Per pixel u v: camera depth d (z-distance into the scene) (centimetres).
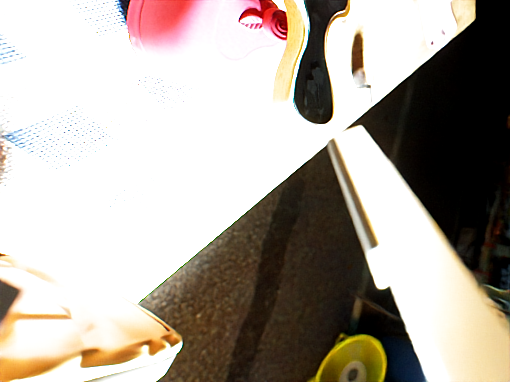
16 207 10.6
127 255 13.8
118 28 12.5
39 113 10.8
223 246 88.8
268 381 114.8
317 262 133.4
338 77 26.6
